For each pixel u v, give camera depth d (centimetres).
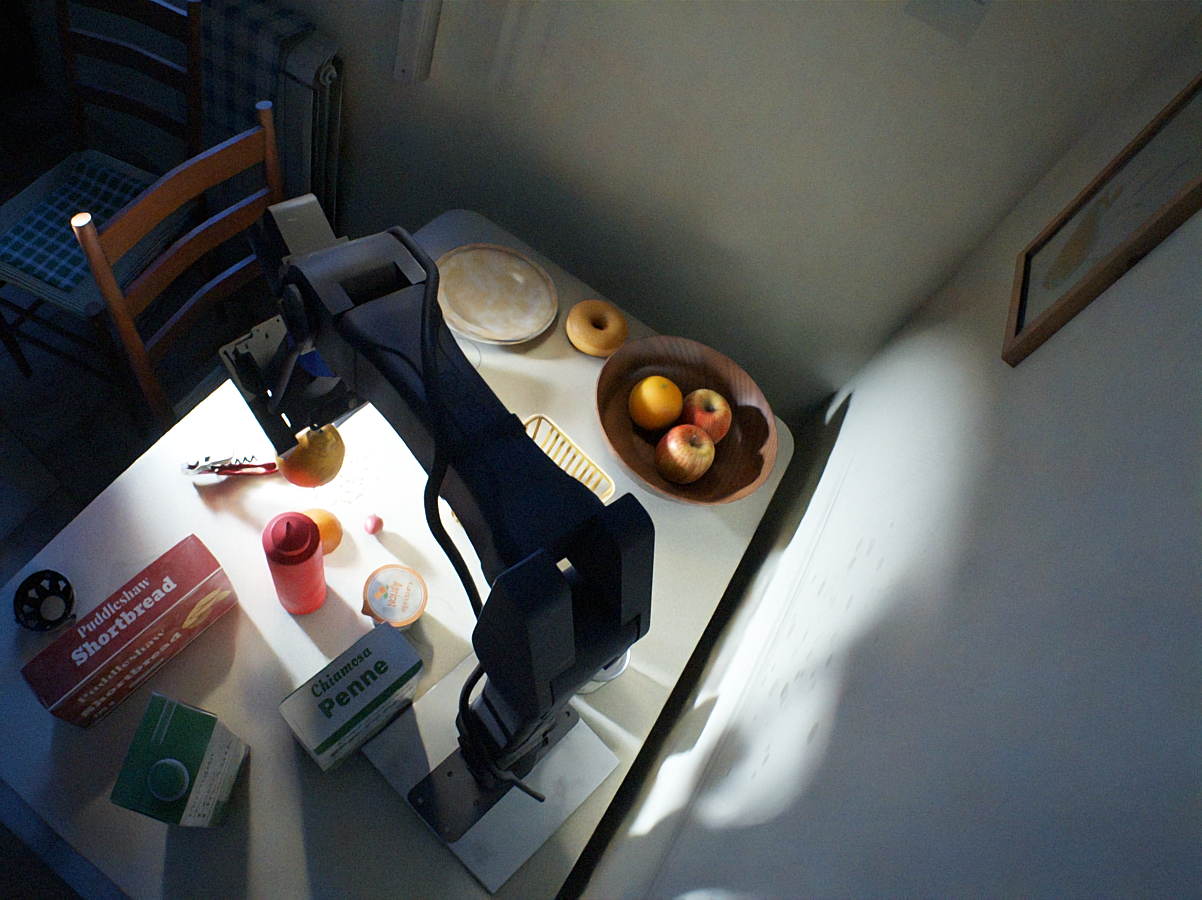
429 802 66.3
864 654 52.3
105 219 124.7
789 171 101.6
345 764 67.3
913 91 84.4
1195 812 19.9
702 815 58.9
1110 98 71.9
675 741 80.1
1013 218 85.3
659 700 81.5
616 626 40.5
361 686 54.6
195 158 89.5
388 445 87.3
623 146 113.0
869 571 61.9
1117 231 51.3
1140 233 45.7
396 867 63.6
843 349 118.3
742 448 101.5
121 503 72.3
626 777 87.7
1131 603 29.2
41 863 101.2
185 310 102.4
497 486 36.1
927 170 90.6
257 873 59.1
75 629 55.2
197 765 47.1
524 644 34.3
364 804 65.8
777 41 88.9
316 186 148.8
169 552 61.8
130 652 57.1
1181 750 21.9
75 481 140.3
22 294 156.9
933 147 88.0
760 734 60.0
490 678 41.8
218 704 65.9
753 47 91.2
